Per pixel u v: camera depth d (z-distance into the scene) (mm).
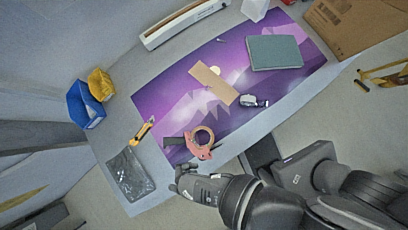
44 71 306
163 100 512
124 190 501
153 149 502
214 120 491
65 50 309
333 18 356
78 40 325
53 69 322
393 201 168
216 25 519
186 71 513
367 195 182
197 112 498
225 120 487
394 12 274
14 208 783
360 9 297
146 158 502
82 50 379
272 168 431
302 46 482
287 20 496
